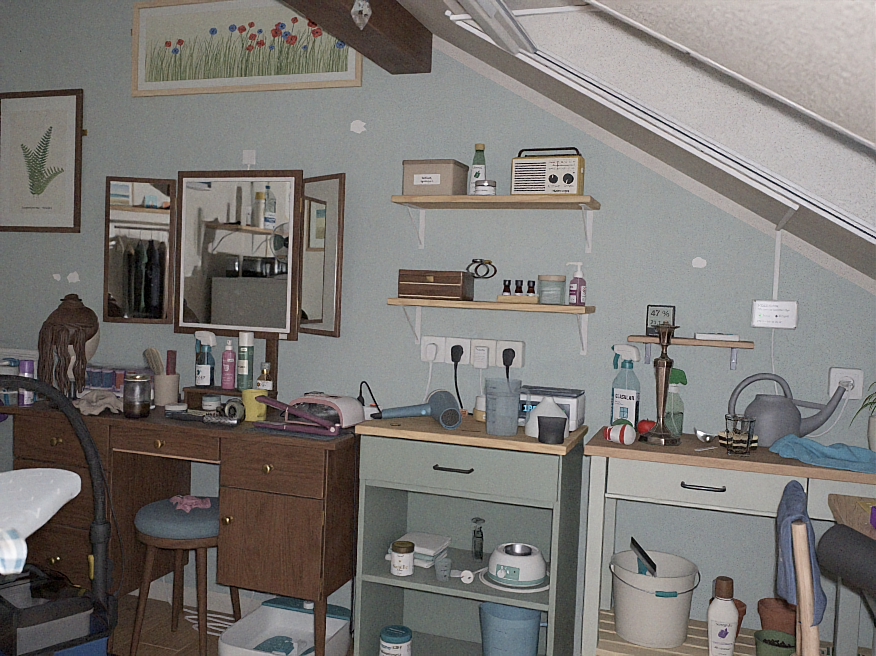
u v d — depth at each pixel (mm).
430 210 2655
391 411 2416
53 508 1151
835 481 1987
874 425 2034
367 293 2737
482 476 2203
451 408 2303
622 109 1875
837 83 867
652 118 1821
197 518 2499
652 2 965
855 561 1241
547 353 2543
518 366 2527
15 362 2750
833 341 2277
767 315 2297
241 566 2388
